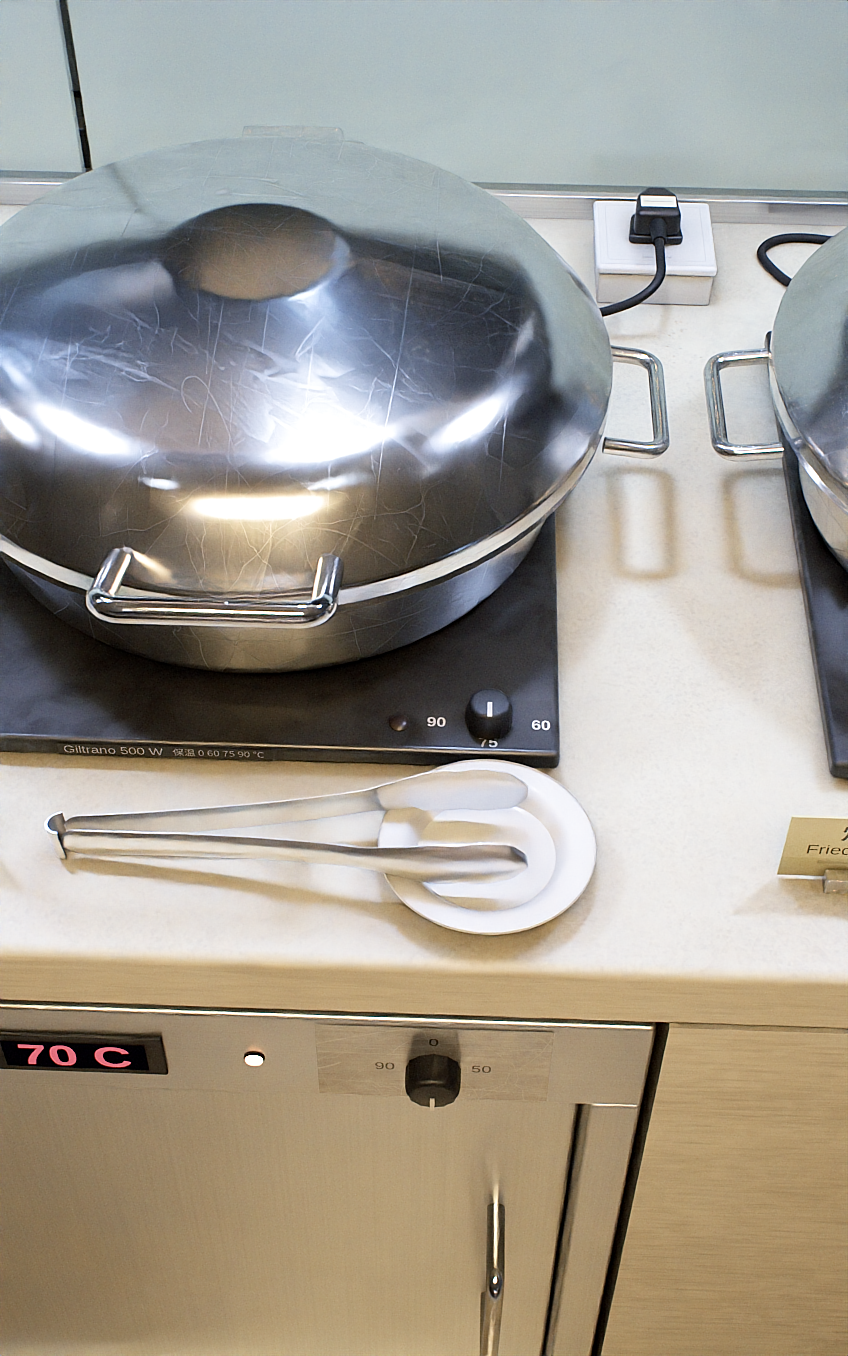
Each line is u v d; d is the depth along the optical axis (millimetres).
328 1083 1003
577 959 906
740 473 1161
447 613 1011
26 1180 1166
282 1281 1270
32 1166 1150
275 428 916
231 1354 1376
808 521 1103
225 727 986
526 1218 1181
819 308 1030
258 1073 998
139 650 998
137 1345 1369
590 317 1043
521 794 941
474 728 979
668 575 1096
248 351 943
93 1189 1172
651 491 1148
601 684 1034
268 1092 1015
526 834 950
